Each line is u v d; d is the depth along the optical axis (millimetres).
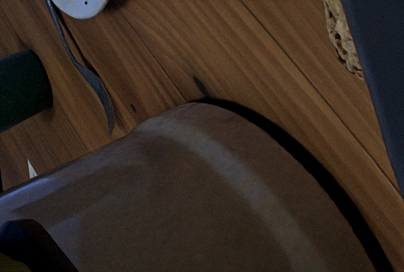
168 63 376
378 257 275
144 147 311
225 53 322
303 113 288
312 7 255
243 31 302
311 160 293
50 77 573
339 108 266
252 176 283
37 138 696
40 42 560
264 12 283
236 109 323
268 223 271
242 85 321
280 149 294
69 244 256
